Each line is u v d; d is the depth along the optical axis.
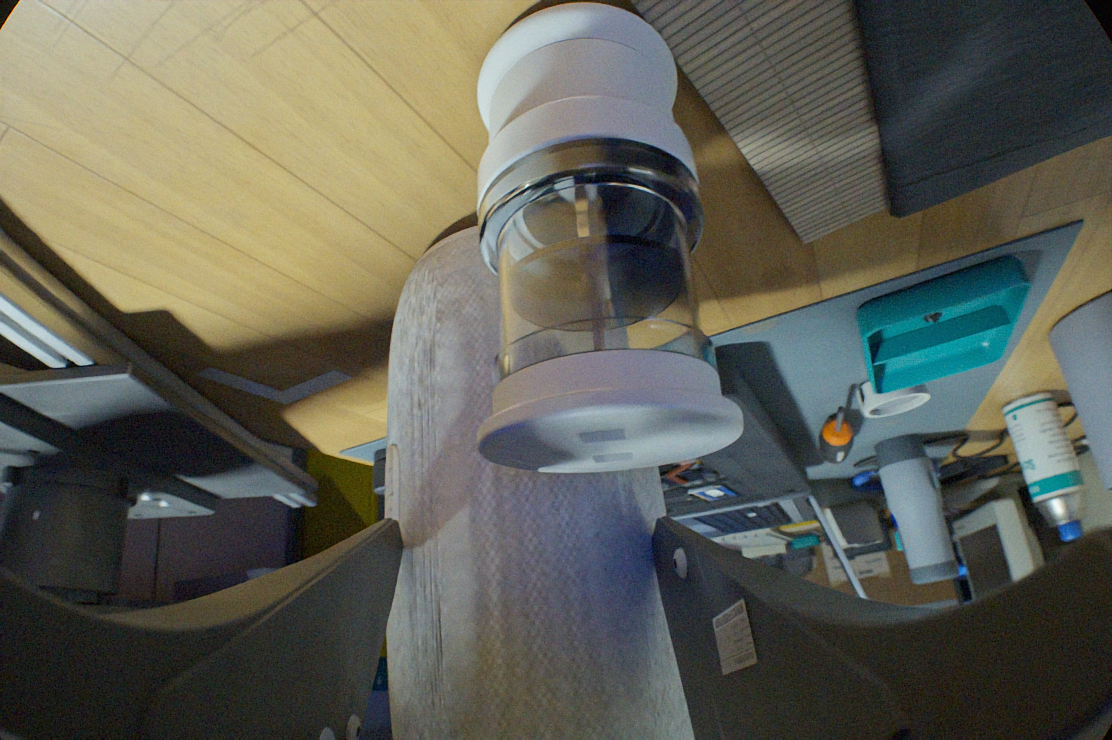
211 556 1.921
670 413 0.084
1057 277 0.251
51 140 0.126
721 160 0.165
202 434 0.255
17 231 0.153
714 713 0.099
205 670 0.056
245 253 0.181
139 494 0.305
